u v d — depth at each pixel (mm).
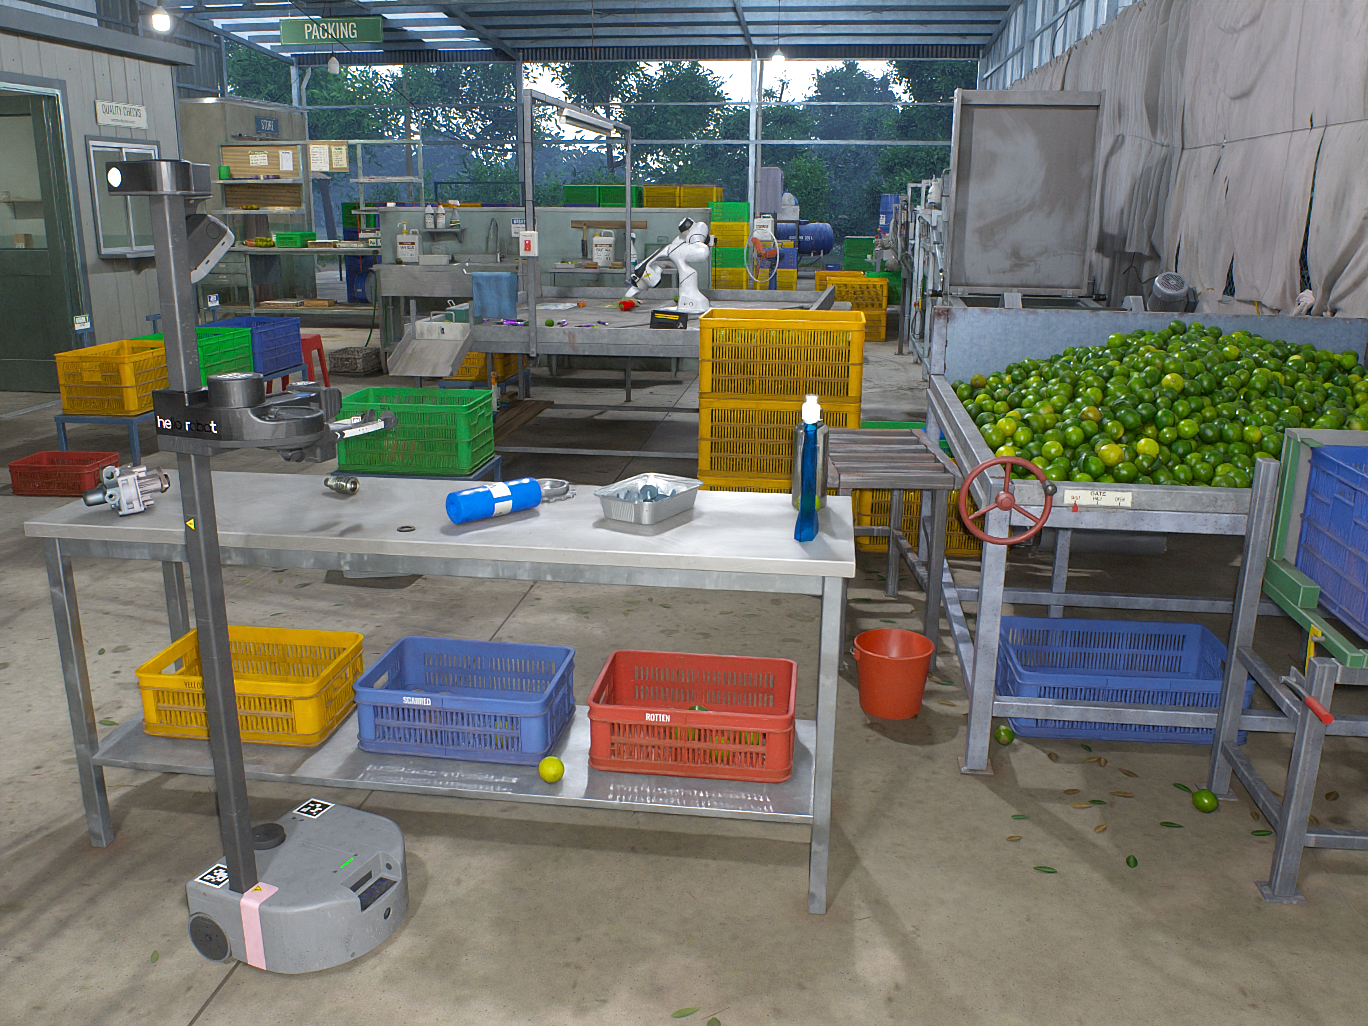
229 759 1891
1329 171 4924
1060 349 4048
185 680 2348
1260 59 5795
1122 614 3794
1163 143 7637
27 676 3222
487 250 9134
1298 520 2432
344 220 13533
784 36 17808
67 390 5595
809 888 2166
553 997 1943
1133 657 3233
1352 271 4666
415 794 2611
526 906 2198
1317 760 2134
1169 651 3217
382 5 14737
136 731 2430
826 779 2097
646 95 28932
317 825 2180
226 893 1960
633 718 2233
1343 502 2208
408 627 3635
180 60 8633
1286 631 3645
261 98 27347
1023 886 2270
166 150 8738
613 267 8633
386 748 2330
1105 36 9524
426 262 8724
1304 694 2085
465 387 8293
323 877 2011
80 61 7652
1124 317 3988
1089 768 2751
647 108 28934
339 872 2027
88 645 3455
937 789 2652
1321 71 5031
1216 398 3045
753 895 2240
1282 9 5523
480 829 2468
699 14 16586
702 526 2164
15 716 2970
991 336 4068
